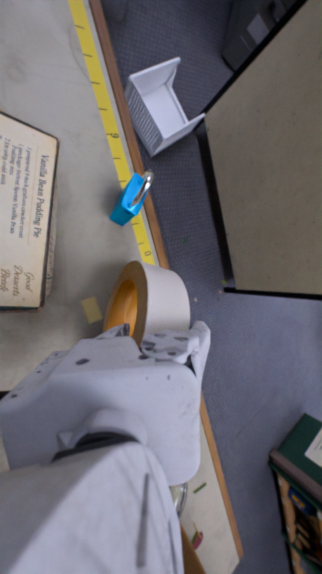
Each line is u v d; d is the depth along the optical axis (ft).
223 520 1.154
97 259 0.698
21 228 0.349
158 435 0.199
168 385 0.189
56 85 0.605
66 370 0.191
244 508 6.287
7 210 0.336
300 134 2.809
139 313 0.445
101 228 0.699
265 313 6.321
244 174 3.705
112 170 0.709
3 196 0.331
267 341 6.468
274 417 6.964
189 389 0.191
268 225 3.640
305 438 7.299
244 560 6.452
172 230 4.279
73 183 0.645
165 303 0.445
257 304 6.067
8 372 0.580
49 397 0.184
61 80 0.612
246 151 3.532
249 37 4.286
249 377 6.048
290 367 7.384
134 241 0.768
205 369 5.031
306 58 2.503
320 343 8.713
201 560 1.071
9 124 0.329
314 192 2.895
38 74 0.580
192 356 0.288
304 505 6.462
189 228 4.521
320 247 3.060
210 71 4.606
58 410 0.187
